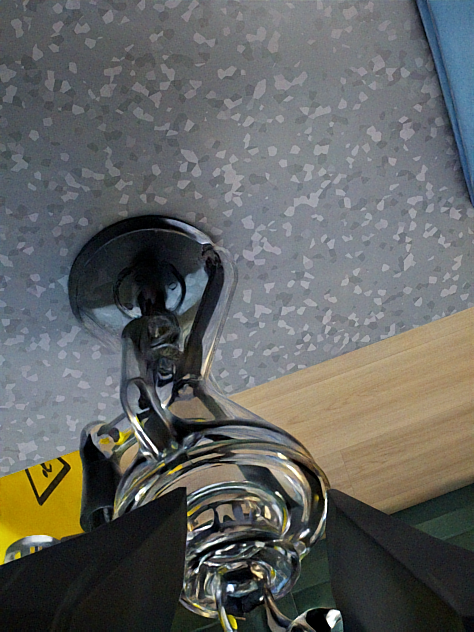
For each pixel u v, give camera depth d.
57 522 1.187
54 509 1.202
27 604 0.101
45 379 0.293
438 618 0.107
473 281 0.305
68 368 0.292
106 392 0.301
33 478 1.200
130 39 0.235
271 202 0.272
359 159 0.269
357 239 0.285
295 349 0.306
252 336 0.299
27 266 0.267
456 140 0.269
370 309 0.303
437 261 0.297
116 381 0.299
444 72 0.252
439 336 1.545
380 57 0.251
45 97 0.239
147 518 0.147
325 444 1.639
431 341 1.548
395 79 0.256
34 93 0.238
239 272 0.284
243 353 0.303
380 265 0.293
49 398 0.297
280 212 0.274
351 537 0.148
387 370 1.566
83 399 0.300
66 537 1.103
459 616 0.100
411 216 0.284
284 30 0.241
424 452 1.706
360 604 0.143
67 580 0.111
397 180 0.276
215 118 0.252
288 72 0.249
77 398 0.300
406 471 1.727
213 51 0.241
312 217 0.277
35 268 0.268
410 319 0.309
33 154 0.248
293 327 0.300
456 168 0.277
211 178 0.263
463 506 1.750
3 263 0.265
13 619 0.098
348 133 0.263
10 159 0.247
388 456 1.692
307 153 0.264
